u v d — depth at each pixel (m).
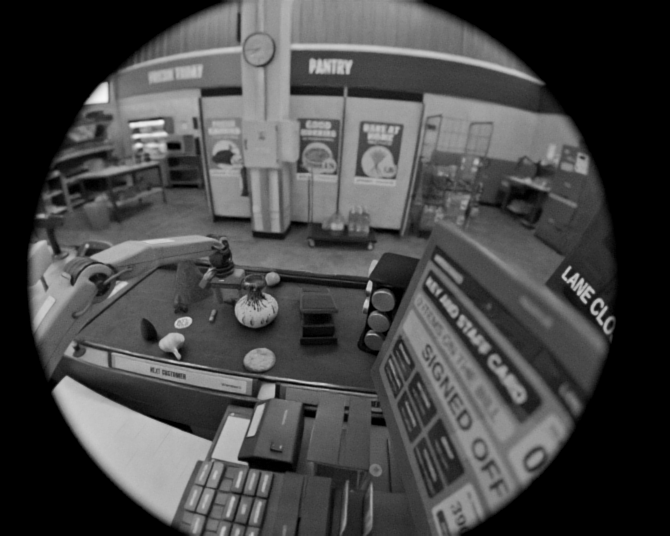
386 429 0.513
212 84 5.501
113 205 3.837
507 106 5.049
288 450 0.391
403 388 0.335
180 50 5.159
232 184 3.811
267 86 2.662
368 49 4.897
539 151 5.076
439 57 4.782
